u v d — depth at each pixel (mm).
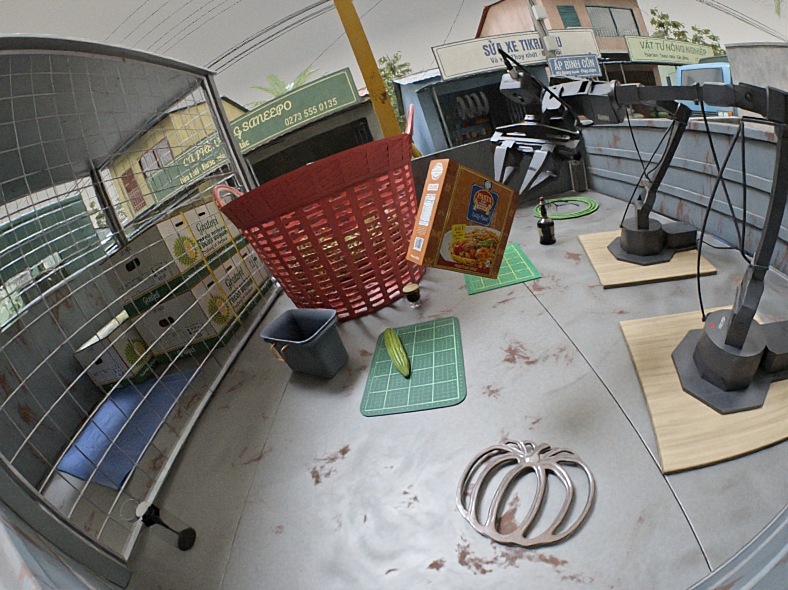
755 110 135
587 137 1189
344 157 691
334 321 705
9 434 466
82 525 373
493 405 504
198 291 1022
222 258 1222
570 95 356
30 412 625
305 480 473
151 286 963
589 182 1336
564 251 895
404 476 434
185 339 1076
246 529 393
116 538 357
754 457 188
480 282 897
